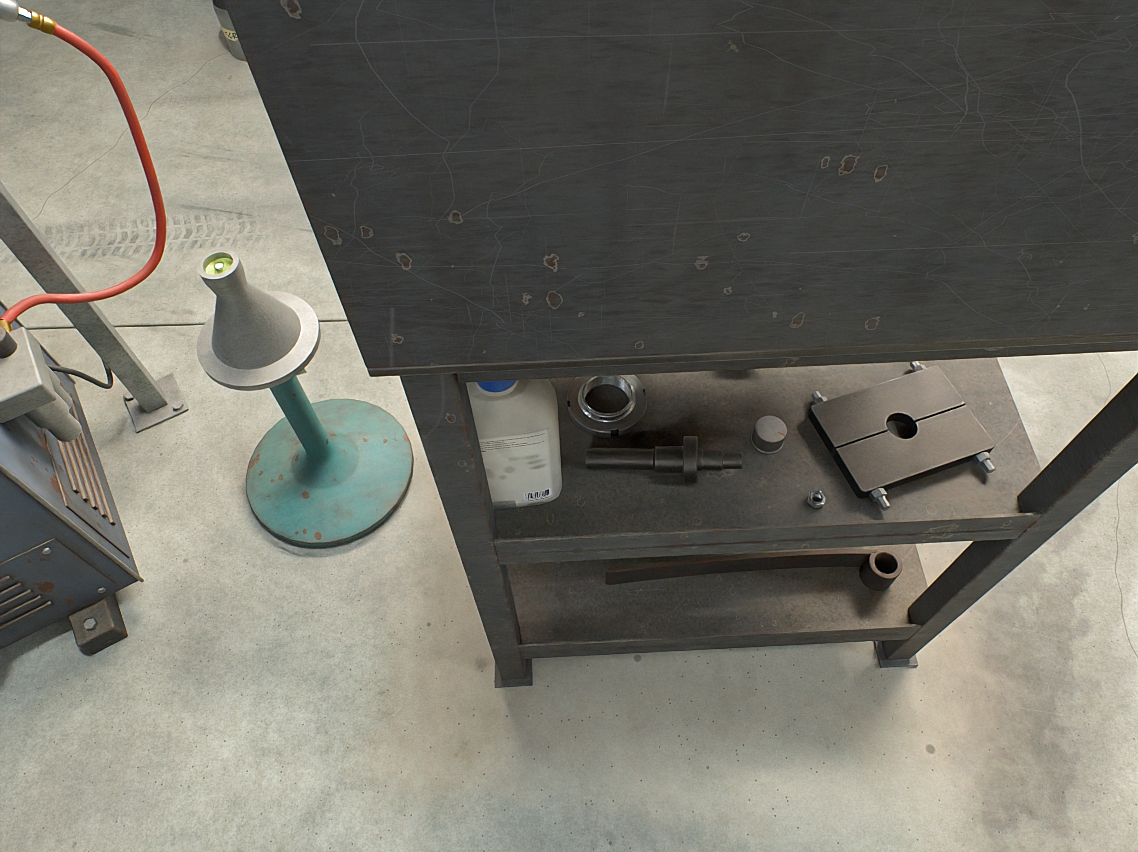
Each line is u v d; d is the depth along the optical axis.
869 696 1.274
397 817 1.194
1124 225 0.473
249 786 1.219
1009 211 0.459
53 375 1.170
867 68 0.378
